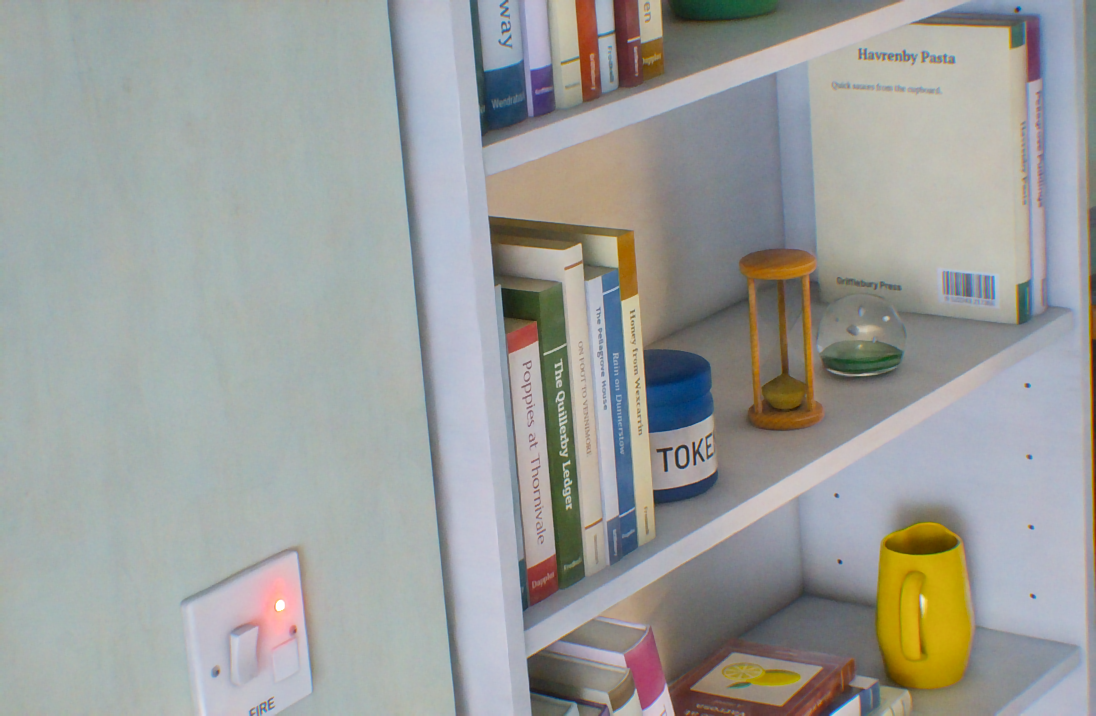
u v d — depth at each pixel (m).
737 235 2.261
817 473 1.865
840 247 2.222
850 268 2.222
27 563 1.285
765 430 1.933
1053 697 2.292
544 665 1.766
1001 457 2.255
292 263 1.415
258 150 1.384
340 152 1.436
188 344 1.358
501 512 1.559
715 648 2.309
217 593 1.385
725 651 2.141
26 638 1.290
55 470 1.293
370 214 1.463
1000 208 2.120
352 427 1.471
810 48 1.791
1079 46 2.111
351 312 1.459
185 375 1.359
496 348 1.536
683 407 1.787
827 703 2.072
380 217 1.470
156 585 1.360
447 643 1.564
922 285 2.184
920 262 2.179
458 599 1.592
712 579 2.292
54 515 1.296
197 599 1.375
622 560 1.703
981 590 2.305
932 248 2.168
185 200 1.344
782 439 1.911
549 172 2.033
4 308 1.255
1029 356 2.211
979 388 2.249
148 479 1.346
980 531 2.289
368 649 1.505
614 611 2.175
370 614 1.503
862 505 2.356
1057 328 2.152
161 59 1.319
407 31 1.490
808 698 2.044
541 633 1.616
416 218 1.526
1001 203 2.118
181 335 1.353
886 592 2.187
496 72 1.552
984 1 2.143
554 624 1.626
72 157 1.279
